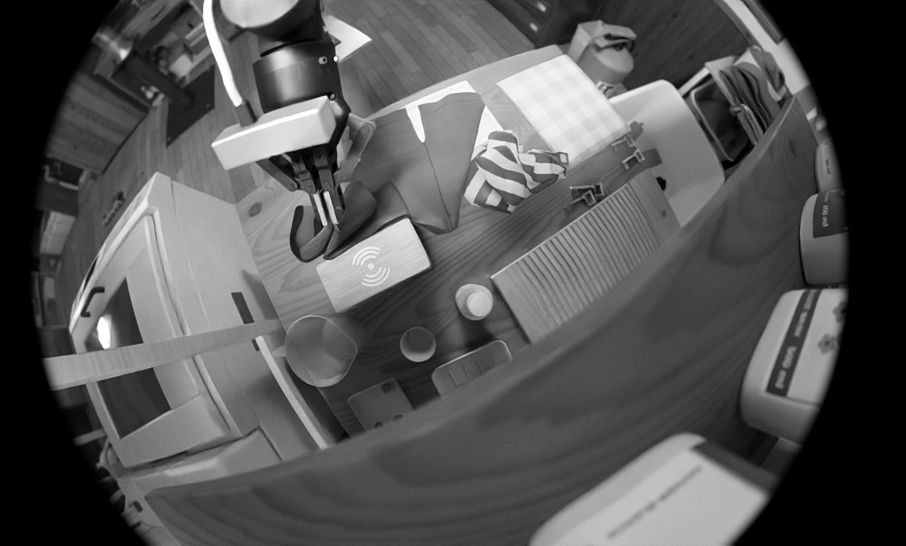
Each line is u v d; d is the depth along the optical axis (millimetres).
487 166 433
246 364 386
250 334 357
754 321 82
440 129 466
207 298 369
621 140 469
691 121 642
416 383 438
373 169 462
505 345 419
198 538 69
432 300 450
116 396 312
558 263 442
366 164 463
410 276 383
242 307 453
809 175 91
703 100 800
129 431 284
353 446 86
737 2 356
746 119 486
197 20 1114
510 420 80
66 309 1248
